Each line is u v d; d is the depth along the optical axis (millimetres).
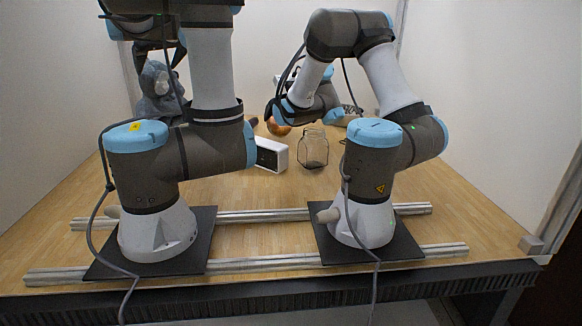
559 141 542
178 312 454
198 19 390
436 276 505
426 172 837
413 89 1076
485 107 727
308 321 922
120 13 369
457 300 1229
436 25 920
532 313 860
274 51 1136
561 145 538
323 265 485
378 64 560
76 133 789
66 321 438
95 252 414
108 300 439
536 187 592
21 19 603
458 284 516
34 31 640
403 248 522
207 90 436
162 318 456
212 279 480
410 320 935
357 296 490
